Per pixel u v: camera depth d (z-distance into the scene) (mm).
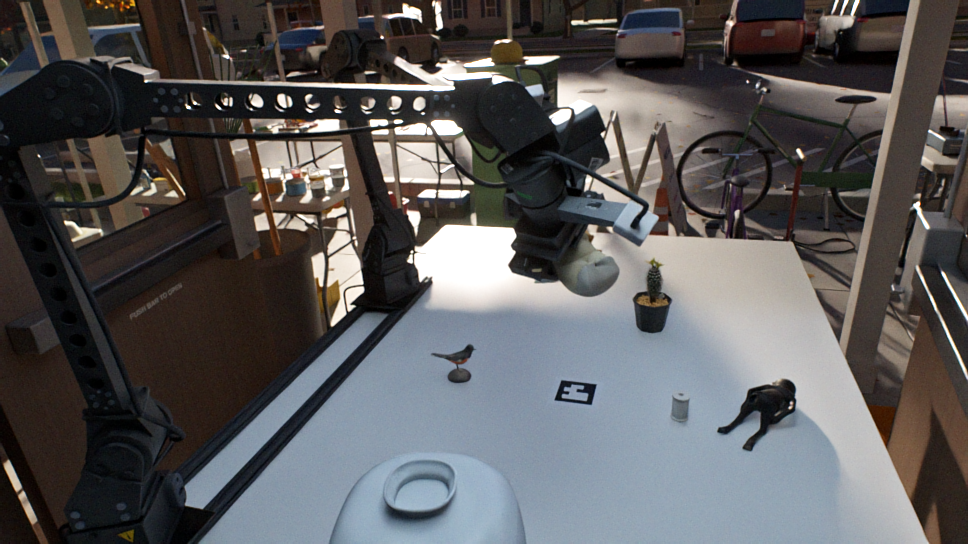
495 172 4355
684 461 882
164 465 1528
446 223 4795
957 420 1048
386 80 2820
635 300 1247
